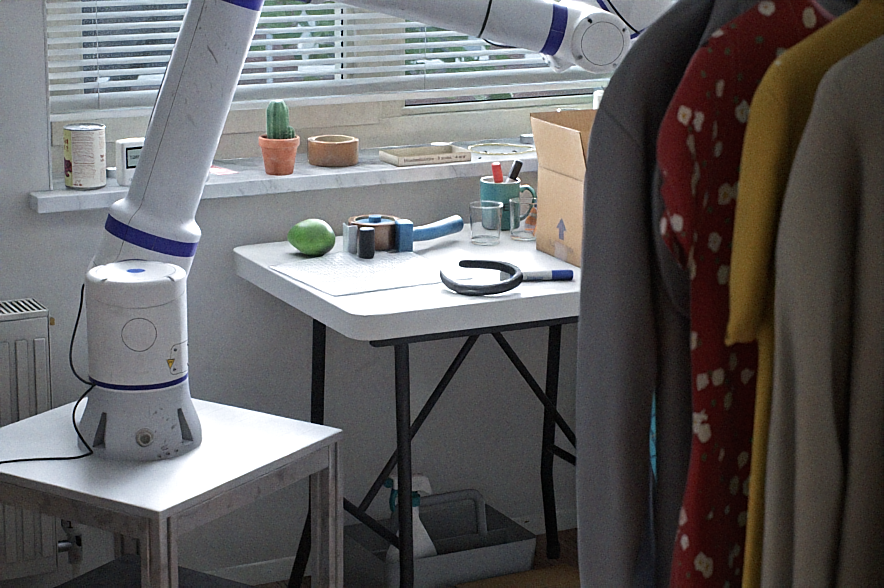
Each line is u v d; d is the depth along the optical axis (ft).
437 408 13.688
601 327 5.842
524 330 13.877
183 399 10.552
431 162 13.074
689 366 6.014
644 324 5.835
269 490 10.441
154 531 9.716
